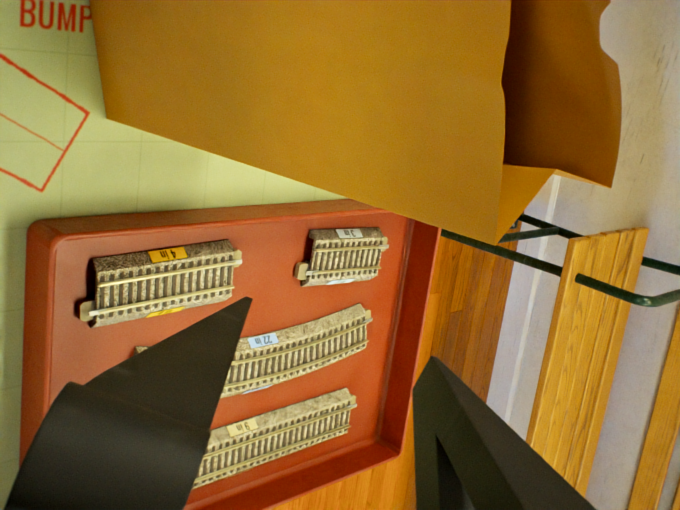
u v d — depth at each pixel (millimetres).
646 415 2206
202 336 142
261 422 634
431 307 2225
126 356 536
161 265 524
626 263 1984
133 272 510
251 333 608
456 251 2232
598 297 1929
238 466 622
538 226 2308
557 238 2354
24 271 474
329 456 714
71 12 450
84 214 490
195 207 545
